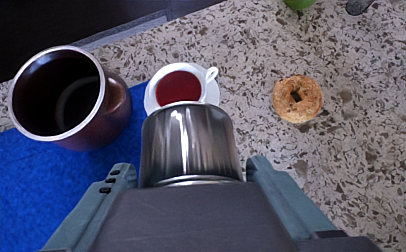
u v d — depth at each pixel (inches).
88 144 15.56
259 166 4.96
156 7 64.49
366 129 16.58
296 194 3.87
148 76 19.34
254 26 19.58
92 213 3.56
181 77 16.96
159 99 16.68
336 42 18.49
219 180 5.32
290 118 16.47
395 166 15.78
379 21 18.59
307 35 18.89
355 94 17.29
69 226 3.30
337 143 16.53
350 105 17.12
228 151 6.15
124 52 20.16
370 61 17.82
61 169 17.84
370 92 17.22
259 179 4.48
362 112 16.91
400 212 15.06
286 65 18.41
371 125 16.61
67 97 18.74
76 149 15.93
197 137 5.96
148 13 64.24
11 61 64.58
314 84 16.65
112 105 14.66
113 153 17.77
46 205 17.25
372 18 18.72
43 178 17.80
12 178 18.04
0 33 67.49
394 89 17.11
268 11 19.81
